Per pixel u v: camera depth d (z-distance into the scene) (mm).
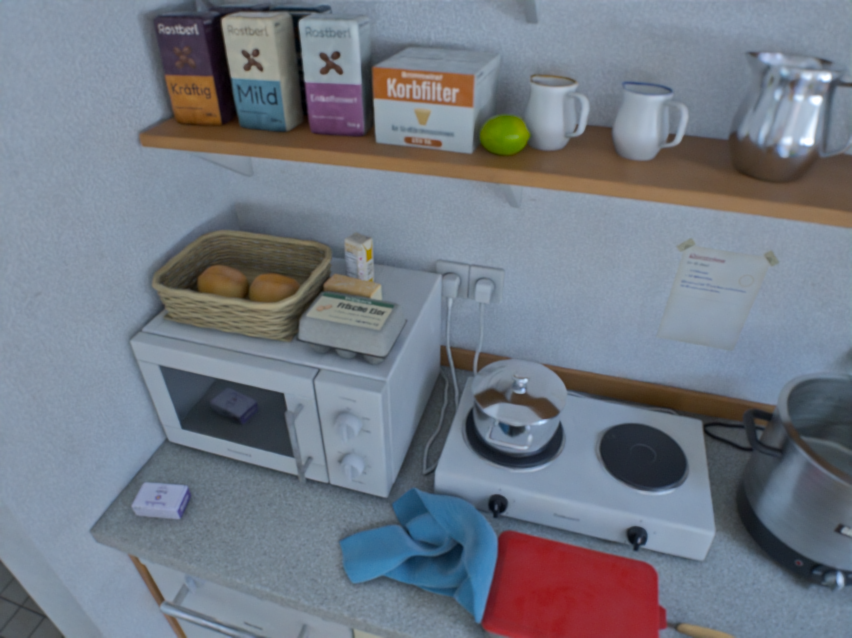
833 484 769
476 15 890
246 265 1142
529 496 947
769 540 898
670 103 745
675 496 933
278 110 885
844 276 951
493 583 828
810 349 1047
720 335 1086
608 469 974
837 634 810
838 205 688
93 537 976
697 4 794
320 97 857
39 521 863
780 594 866
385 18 932
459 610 859
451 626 839
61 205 814
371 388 868
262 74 857
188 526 977
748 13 781
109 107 866
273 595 886
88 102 826
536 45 890
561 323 1178
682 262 1025
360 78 829
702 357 1126
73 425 904
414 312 1023
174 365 966
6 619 1706
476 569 809
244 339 963
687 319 1087
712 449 1109
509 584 825
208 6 969
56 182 799
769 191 720
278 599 889
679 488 945
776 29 782
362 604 867
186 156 1063
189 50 869
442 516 930
